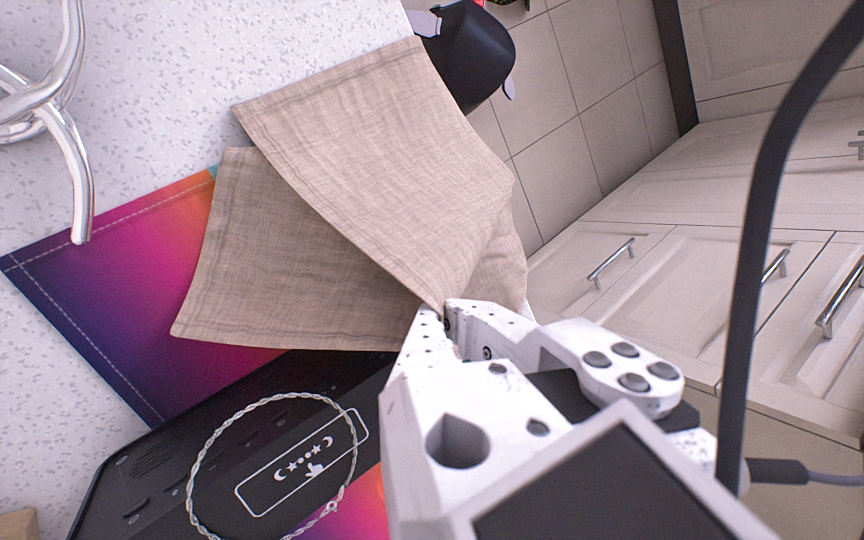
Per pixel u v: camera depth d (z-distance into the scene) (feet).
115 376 0.612
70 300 0.573
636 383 0.266
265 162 0.640
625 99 4.743
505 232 0.963
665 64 5.017
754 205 0.186
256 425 0.550
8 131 0.516
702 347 2.078
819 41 3.680
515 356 0.387
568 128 4.342
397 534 0.220
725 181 3.405
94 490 0.549
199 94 0.621
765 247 0.189
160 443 0.605
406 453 0.237
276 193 0.659
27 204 0.541
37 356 0.568
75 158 0.512
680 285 2.527
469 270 0.621
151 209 0.606
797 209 2.683
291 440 0.503
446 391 0.279
